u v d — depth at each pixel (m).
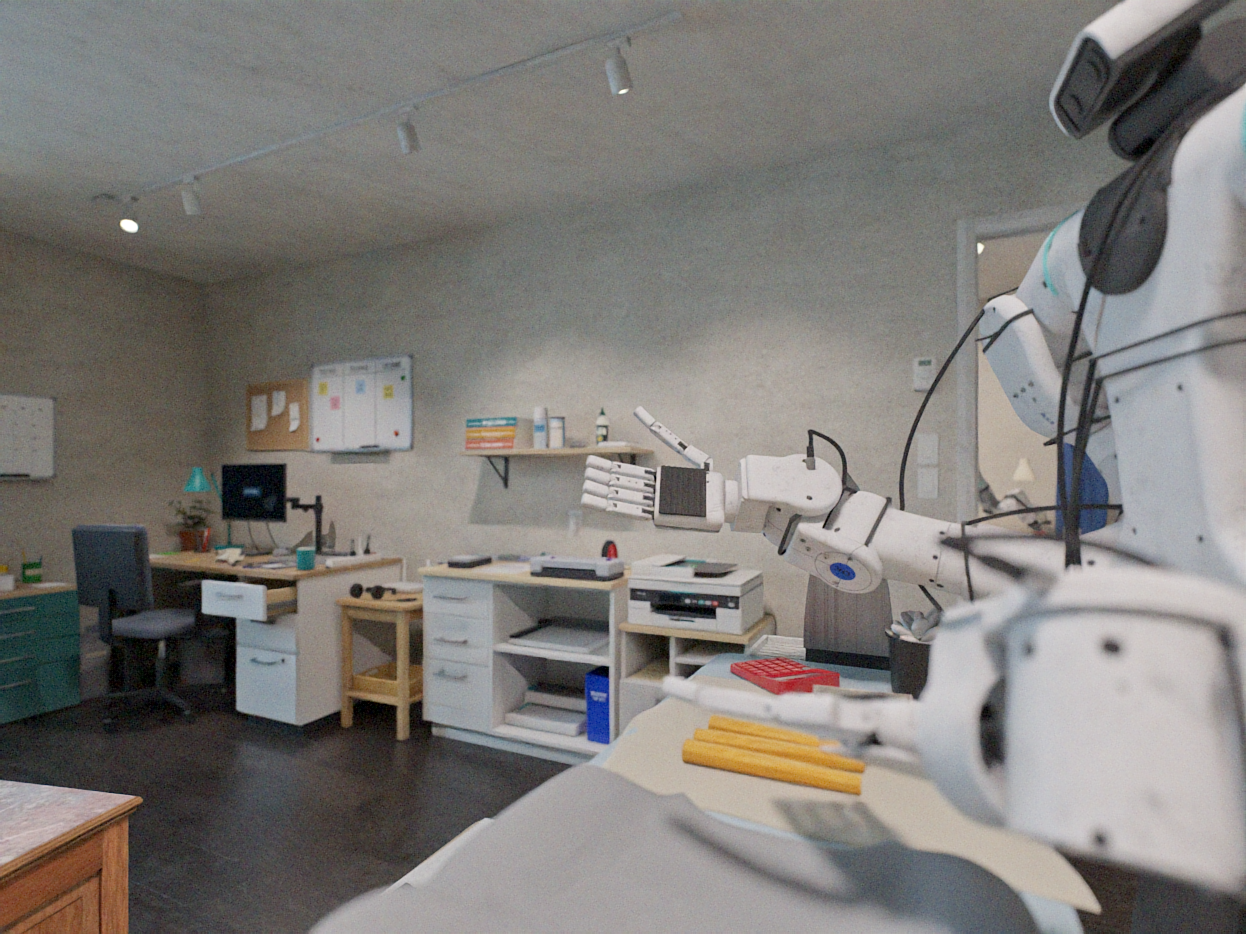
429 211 3.131
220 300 4.226
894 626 0.764
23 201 3.016
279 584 3.202
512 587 2.872
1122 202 0.481
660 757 0.593
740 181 2.748
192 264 3.899
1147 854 0.196
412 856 1.988
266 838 2.088
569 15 1.810
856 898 0.368
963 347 2.378
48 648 3.195
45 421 3.502
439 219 3.228
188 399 4.191
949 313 2.410
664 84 2.126
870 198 2.527
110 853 0.846
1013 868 0.423
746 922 0.347
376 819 2.204
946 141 2.414
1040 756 0.229
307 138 2.425
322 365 3.803
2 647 3.036
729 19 1.826
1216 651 0.213
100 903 0.837
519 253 3.228
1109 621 0.228
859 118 2.327
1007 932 0.304
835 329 2.583
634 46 1.940
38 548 3.483
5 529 3.358
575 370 3.091
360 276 3.691
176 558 3.422
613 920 0.346
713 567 2.512
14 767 2.604
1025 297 0.670
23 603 3.107
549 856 0.382
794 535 0.748
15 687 3.079
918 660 0.735
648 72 2.064
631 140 2.477
